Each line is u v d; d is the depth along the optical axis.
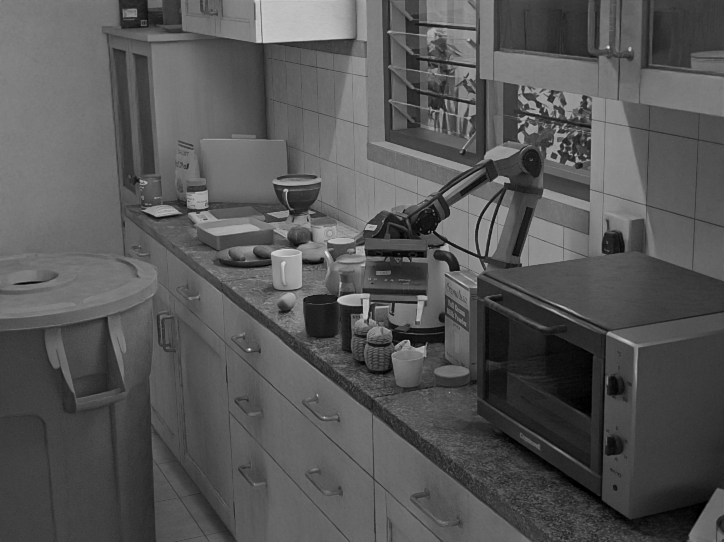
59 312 3.022
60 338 3.037
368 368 2.515
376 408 2.351
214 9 3.891
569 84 2.054
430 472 2.153
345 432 2.525
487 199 3.018
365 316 2.366
